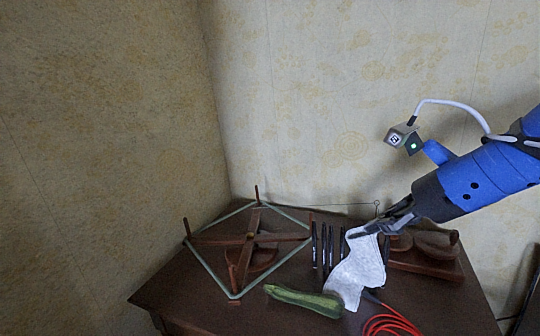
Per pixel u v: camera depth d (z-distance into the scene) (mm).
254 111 792
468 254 694
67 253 458
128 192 564
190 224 765
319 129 728
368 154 698
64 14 429
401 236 593
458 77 552
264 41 693
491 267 682
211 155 840
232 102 812
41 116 409
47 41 410
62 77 432
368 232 439
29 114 395
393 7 550
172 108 667
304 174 807
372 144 683
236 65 755
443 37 536
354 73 633
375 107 644
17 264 394
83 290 488
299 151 782
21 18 379
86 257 489
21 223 395
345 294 474
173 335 600
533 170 259
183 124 709
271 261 601
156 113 620
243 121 823
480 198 296
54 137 428
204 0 717
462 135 591
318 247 642
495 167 280
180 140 702
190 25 708
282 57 690
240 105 804
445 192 319
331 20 608
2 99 366
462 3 503
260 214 741
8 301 387
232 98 806
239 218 801
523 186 274
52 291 440
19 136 386
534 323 614
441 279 520
